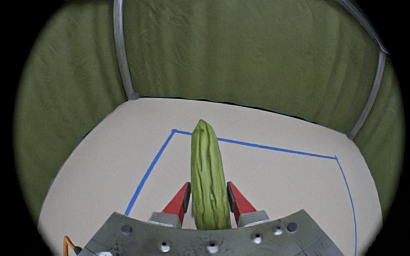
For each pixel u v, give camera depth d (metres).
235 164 0.267
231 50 0.364
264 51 0.327
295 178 0.223
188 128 0.368
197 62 0.418
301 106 0.428
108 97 0.423
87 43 0.177
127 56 0.422
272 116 0.447
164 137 0.333
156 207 0.178
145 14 0.266
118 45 0.332
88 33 0.148
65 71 0.133
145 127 0.369
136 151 0.285
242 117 0.427
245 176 0.241
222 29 0.300
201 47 0.375
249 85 0.437
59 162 0.160
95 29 0.169
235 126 0.382
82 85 0.251
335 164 0.230
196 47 0.371
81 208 0.112
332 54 0.190
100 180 0.193
